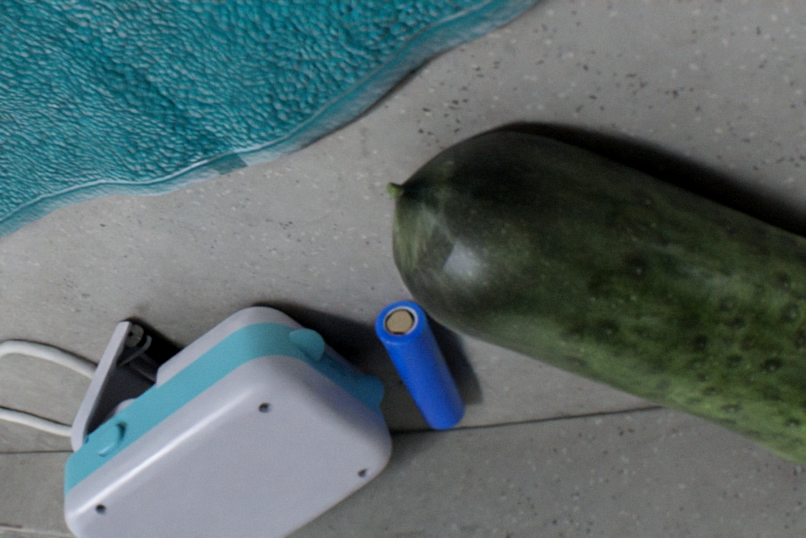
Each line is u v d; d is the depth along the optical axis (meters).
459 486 0.317
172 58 0.223
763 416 0.170
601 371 0.181
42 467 0.573
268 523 0.308
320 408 0.278
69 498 0.314
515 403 0.305
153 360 0.381
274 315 0.300
